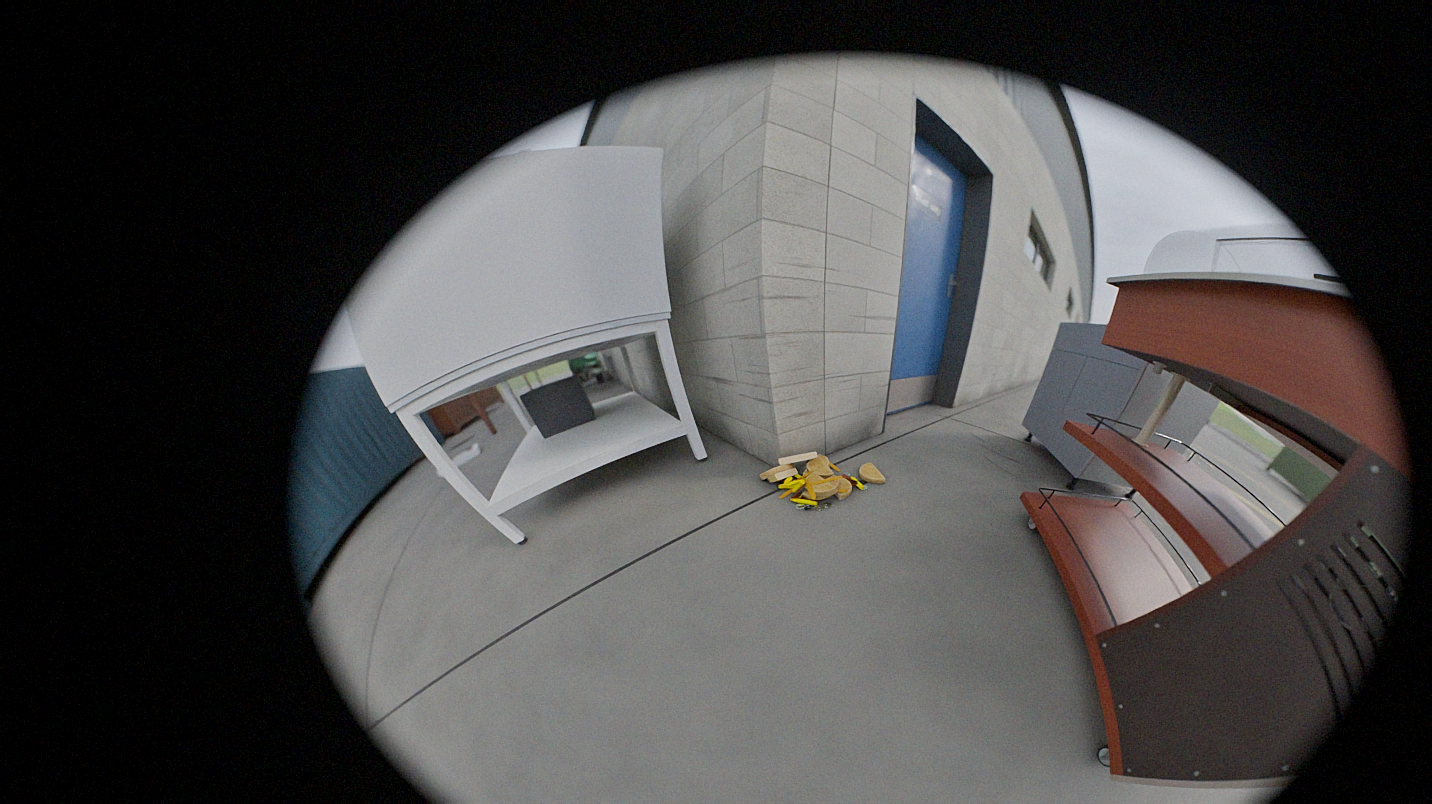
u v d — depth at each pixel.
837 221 0.432
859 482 0.955
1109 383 0.684
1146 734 0.153
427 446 0.232
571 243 0.220
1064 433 0.999
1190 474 0.397
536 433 0.989
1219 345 0.137
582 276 0.322
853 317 0.756
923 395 1.768
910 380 1.538
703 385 1.062
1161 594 0.437
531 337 0.341
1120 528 0.656
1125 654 0.290
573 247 0.234
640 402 1.259
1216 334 0.133
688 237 0.481
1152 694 0.194
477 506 0.430
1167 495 0.300
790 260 0.473
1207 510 0.270
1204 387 0.322
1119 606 0.431
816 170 0.251
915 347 1.359
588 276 0.334
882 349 0.962
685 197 0.335
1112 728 0.219
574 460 0.689
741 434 1.079
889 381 1.132
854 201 0.390
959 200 0.660
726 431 1.176
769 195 0.279
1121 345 0.341
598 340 0.503
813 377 0.828
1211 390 0.246
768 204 0.302
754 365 0.725
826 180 0.292
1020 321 1.898
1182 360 0.215
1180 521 0.260
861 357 0.915
